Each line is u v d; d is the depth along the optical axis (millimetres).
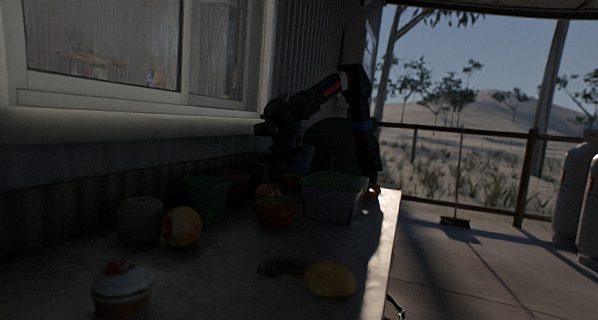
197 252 627
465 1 4346
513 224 4584
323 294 503
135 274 427
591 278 3173
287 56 1659
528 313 2416
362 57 2660
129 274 426
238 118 1234
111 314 421
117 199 730
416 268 2944
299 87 1888
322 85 1071
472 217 4942
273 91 1540
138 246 634
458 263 3149
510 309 2437
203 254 621
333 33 2421
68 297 462
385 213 1012
